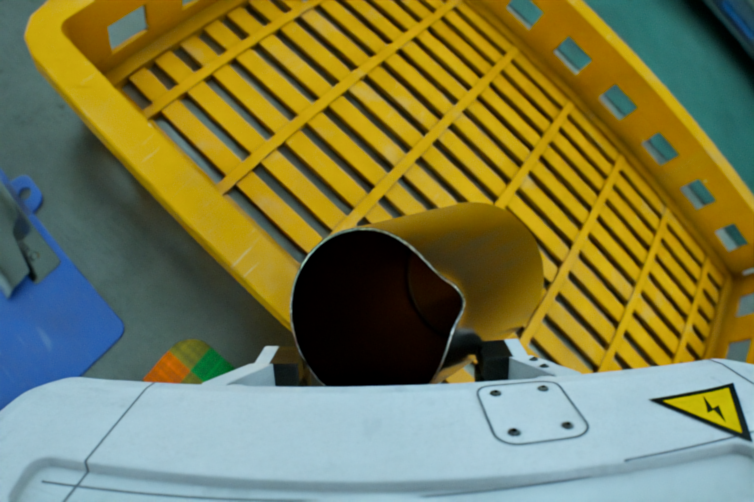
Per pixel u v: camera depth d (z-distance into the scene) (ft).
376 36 1.303
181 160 0.759
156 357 0.882
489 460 0.269
